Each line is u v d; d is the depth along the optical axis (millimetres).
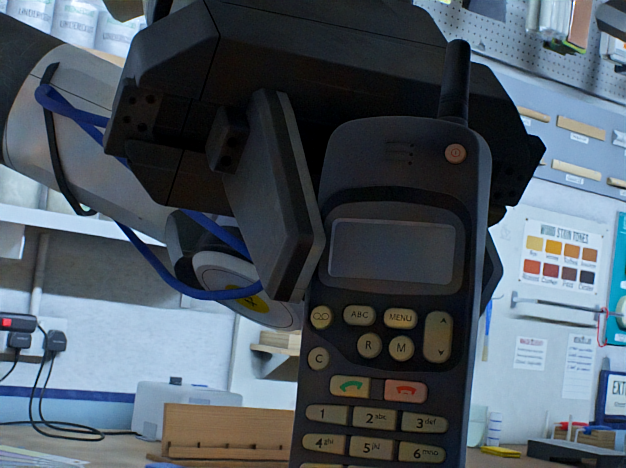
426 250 285
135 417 2724
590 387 3962
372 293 282
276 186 293
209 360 2987
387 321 279
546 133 3782
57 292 2707
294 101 329
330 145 293
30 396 2507
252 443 2475
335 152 292
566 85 3857
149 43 323
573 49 3593
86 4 2474
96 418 2785
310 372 284
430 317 278
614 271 4040
